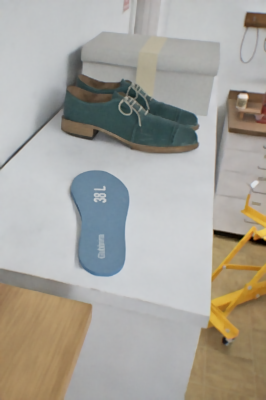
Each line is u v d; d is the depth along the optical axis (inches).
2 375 12.91
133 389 20.89
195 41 43.01
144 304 18.35
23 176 27.38
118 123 31.61
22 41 29.84
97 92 34.76
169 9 130.59
